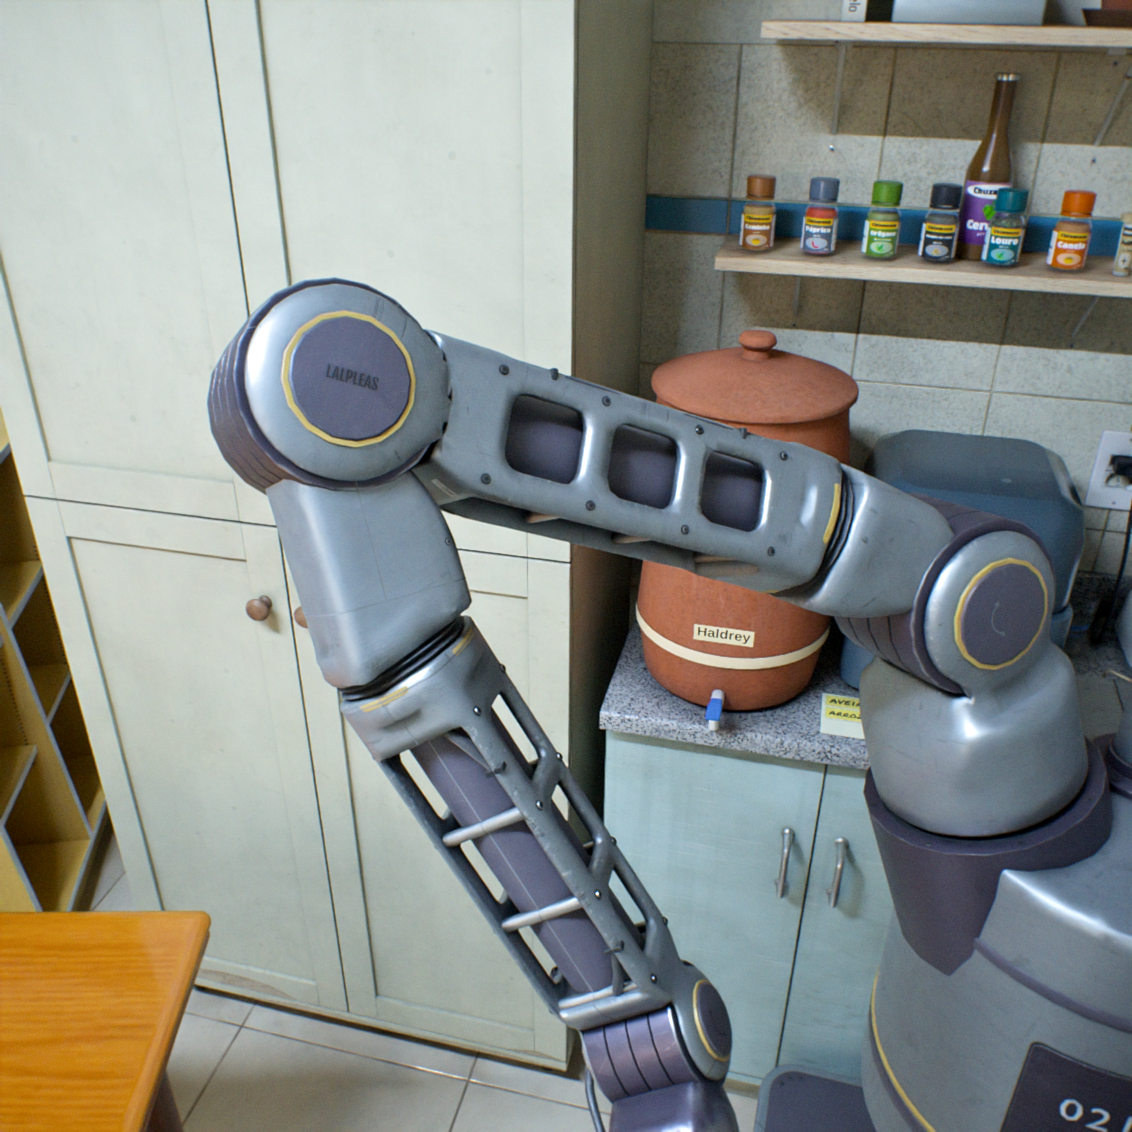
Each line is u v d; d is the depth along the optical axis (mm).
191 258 1246
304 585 574
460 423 569
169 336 1304
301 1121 1795
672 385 1255
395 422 541
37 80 1187
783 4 1353
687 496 635
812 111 1401
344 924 1745
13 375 1382
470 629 589
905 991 935
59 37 1157
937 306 1478
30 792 2150
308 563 552
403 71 1084
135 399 1361
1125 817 829
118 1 1122
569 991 646
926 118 1371
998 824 777
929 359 1516
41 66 1178
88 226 1259
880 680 839
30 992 1157
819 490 675
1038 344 1468
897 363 1530
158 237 1243
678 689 1404
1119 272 1300
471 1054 1913
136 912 1263
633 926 641
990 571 717
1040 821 778
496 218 1133
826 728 1371
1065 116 1330
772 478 665
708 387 1227
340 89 1109
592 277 1229
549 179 1092
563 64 1036
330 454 529
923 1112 933
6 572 2176
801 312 1529
